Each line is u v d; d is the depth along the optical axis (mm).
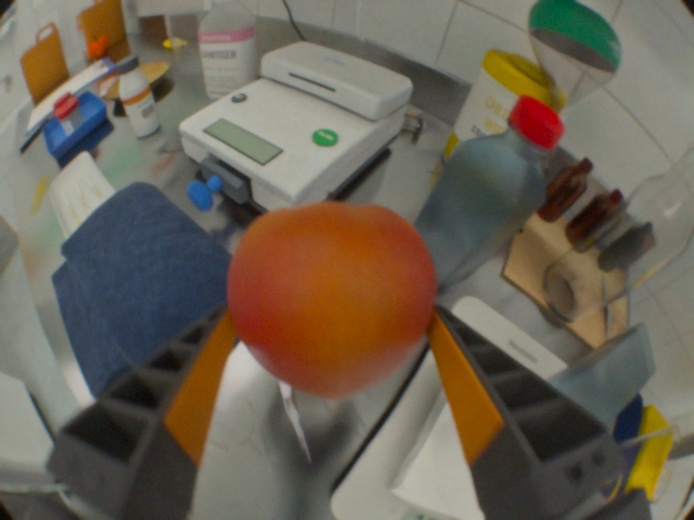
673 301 281
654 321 341
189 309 194
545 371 214
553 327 258
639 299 354
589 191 319
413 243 77
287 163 221
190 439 52
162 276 198
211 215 265
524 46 250
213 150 228
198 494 146
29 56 228
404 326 71
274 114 253
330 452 182
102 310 171
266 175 214
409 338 74
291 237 68
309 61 258
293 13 391
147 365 58
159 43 518
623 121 218
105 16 422
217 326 81
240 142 226
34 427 465
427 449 154
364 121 264
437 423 164
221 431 177
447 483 138
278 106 261
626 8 90
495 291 269
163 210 231
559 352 244
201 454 55
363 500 152
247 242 76
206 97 368
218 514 140
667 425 294
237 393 194
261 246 71
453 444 153
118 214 215
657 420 308
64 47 611
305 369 69
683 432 491
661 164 201
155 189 243
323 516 154
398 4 300
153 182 276
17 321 779
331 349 65
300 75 257
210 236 236
